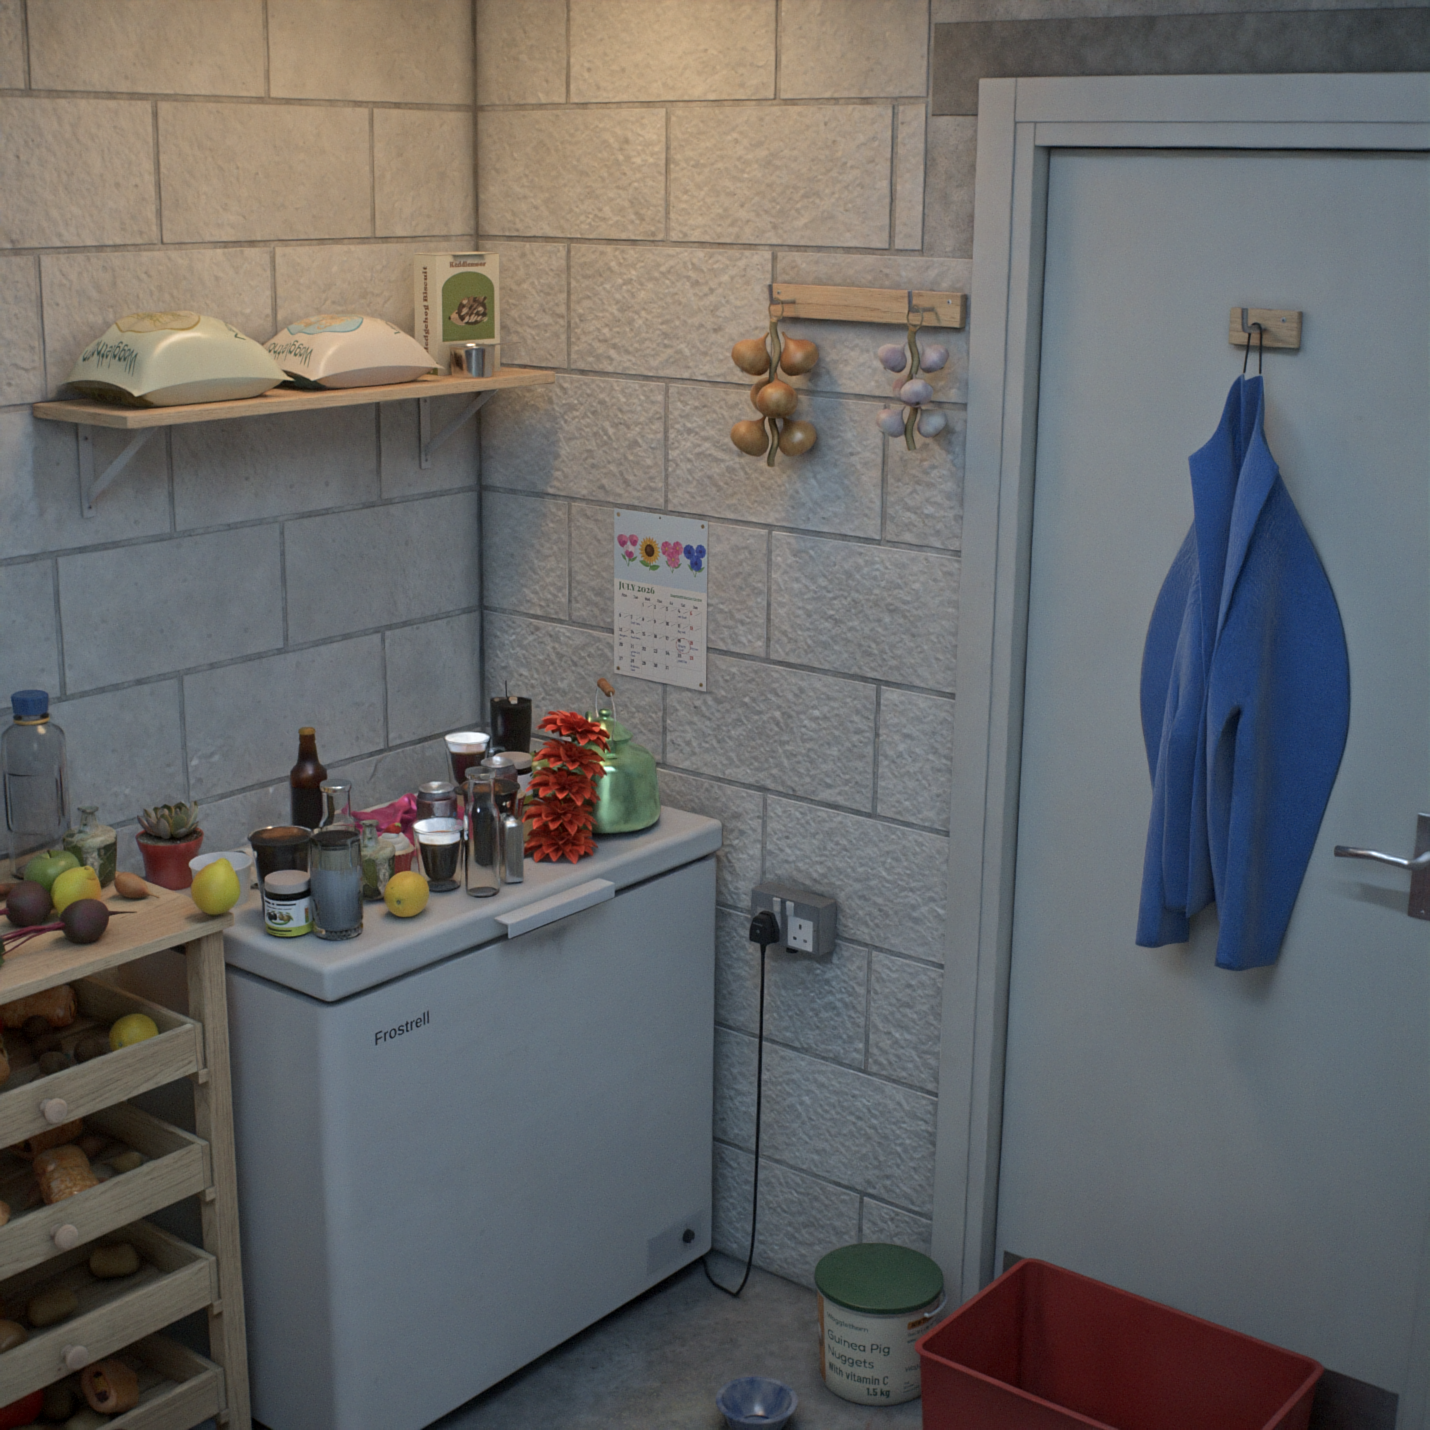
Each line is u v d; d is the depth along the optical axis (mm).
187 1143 2974
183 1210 3190
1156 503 2982
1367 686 2829
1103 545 3049
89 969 2723
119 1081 2815
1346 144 2667
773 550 3403
